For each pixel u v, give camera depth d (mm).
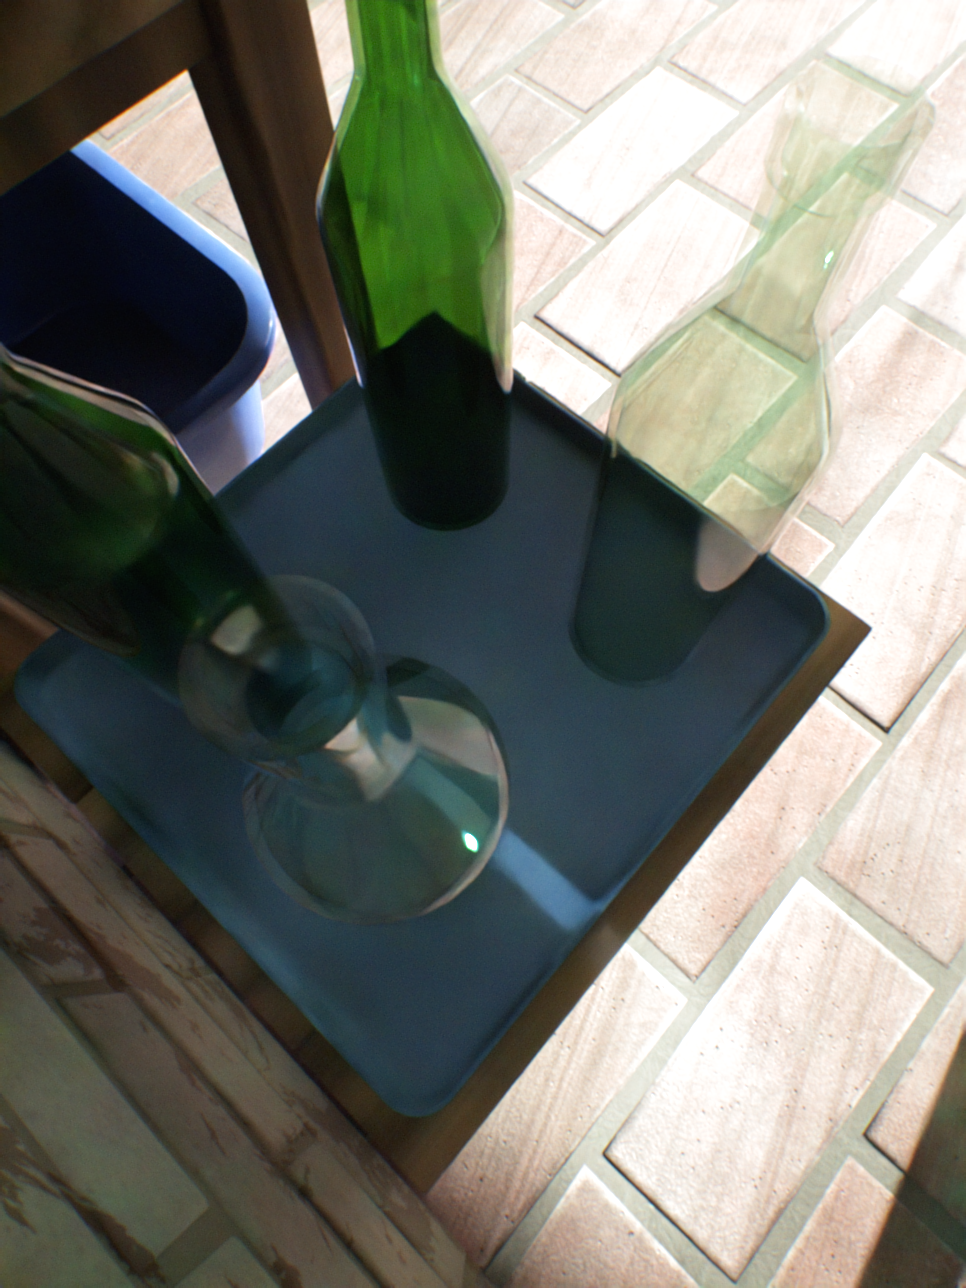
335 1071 366
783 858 590
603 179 835
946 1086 535
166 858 373
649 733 417
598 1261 504
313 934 384
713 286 784
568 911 386
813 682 428
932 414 727
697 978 562
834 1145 526
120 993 416
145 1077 363
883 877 584
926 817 599
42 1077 300
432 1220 494
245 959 383
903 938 570
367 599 446
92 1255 246
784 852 592
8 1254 222
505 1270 504
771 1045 545
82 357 756
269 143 408
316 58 398
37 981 361
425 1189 349
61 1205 253
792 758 616
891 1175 519
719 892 582
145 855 401
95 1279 239
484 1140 528
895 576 668
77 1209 262
